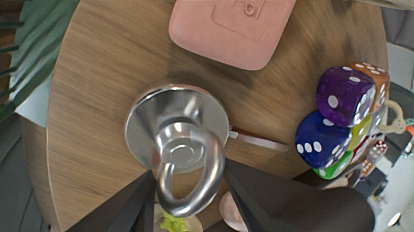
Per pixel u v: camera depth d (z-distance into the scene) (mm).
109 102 88
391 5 72
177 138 83
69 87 71
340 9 112
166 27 80
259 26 73
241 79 116
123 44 75
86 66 71
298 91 144
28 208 423
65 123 78
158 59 88
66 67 64
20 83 181
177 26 64
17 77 169
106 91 84
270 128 155
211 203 189
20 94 190
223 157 69
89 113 84
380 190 1783
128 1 64
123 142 105
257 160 174
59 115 74
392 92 1026
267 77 123
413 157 3002
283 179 54
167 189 78
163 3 72
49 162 82
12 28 227
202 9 61
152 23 76
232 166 73
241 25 70
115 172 115
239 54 79
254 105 133
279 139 170
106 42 70
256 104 133
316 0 101
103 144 99
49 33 183
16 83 172
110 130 97
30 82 200
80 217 124
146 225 59
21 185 378
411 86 1131
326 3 105
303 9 102
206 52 75
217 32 68
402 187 2989
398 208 2797
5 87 261
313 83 146
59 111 73
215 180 62
